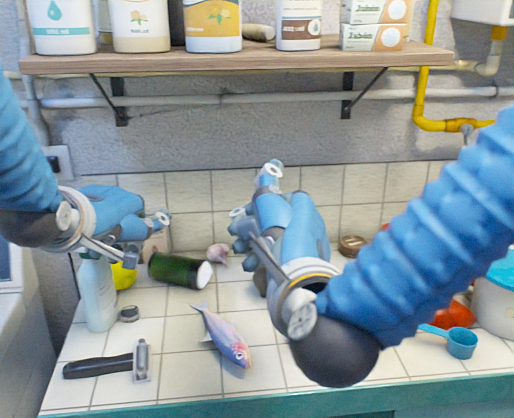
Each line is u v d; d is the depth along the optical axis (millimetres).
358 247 1194
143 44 775
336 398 825
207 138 1119
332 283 411
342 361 393
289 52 794
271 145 1145
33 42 989
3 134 440
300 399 817
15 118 445
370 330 396
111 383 834
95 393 814
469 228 342
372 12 782
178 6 854
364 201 1226
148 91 1058
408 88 1121
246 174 1157
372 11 781
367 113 1137
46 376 1172
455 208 348
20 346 1026
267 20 1021
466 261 350
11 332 980
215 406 801
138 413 788
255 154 1150
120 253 605
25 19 958
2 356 933
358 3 772
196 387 825
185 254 1219
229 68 764
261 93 1066
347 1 790
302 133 1140
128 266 589
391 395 838
